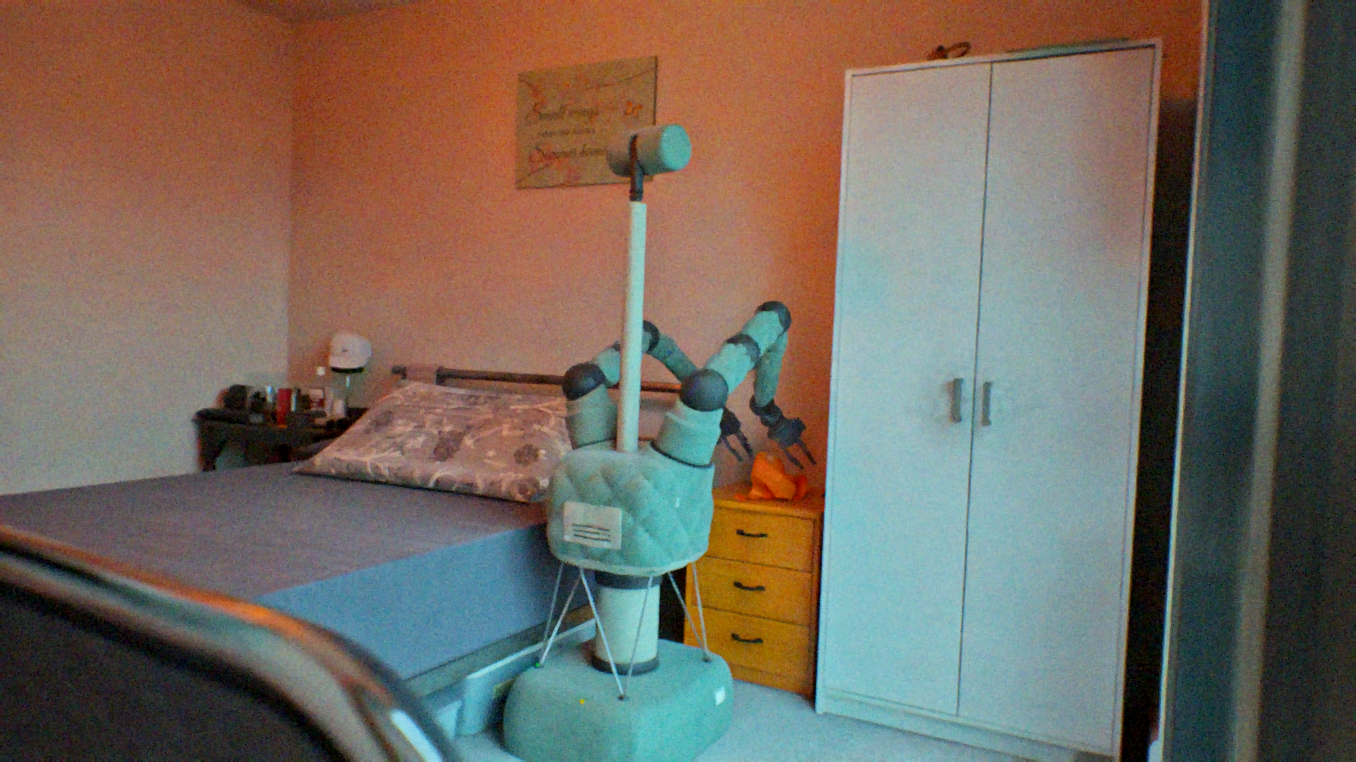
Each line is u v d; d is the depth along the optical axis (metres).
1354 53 0.460
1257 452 0.645
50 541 0.389
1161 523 2.617
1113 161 2.171
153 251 3.686
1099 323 2.191
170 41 3.702
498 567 2.255
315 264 4.181
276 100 4.153
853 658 2.485
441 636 2.071
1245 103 1.418
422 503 2.609
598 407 2.359
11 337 3.248
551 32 3.559
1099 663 2.204
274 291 4.197
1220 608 1.446
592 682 2.213
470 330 3.770
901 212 2.404
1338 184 0.465
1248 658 0.648
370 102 4.006
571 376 2.388
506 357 3.687
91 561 0.359
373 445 3.020
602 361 2.467
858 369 2.465
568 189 3.535
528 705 2.175
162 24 3.669
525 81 3.596
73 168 3.401
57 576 0.360
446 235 3.821
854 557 2.479
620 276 3.434
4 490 3.255
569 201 3.534
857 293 2.462
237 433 3.744
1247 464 1.428
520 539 2.327
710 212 3.257
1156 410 2.618
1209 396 1.445
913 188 2.389
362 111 4.029
